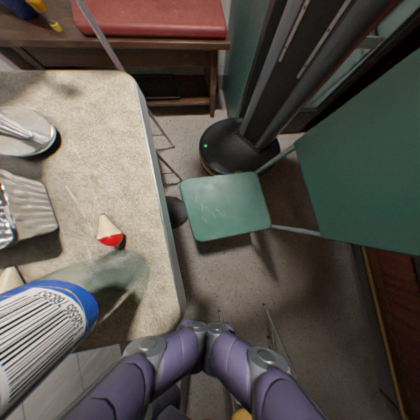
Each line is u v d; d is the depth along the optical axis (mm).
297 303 950
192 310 872
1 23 437
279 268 948
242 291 912
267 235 950
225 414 864
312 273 972
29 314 63
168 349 56
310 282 967
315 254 981
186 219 885
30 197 136
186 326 77
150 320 161
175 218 865
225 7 577
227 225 438
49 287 79
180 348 59
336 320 975
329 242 998
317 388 936
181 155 912
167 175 896
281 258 953
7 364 50
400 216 156
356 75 570
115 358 689
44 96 160
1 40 440
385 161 156
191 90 807
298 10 251
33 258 151
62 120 161
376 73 649
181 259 880
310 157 247
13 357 52
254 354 56
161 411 62
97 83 167
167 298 164
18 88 157
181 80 803
